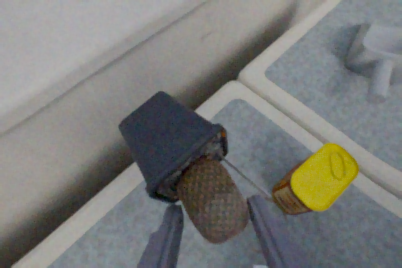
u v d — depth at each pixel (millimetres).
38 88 250
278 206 343
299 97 434
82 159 456
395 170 372
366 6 557
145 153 150
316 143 392
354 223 333
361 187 358
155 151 149
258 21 641
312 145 390
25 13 297
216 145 165
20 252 525
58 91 271
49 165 392
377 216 338
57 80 260
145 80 434
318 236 324
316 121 412
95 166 513
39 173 386
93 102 370
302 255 92
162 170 138
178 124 155
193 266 306
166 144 149
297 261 89
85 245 316
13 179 351
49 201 467
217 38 532
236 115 414
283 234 108
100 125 425
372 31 517
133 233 324
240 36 620
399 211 344
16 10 299
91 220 332
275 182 359
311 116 416
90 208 339
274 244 103
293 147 387
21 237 482
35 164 364
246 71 463
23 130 304
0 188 346
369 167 375
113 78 367
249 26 619
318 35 513
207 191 141
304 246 318
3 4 301
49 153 372
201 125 149
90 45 273
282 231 110
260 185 357
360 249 318
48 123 329
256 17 613
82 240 318
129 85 409
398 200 352
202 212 139
